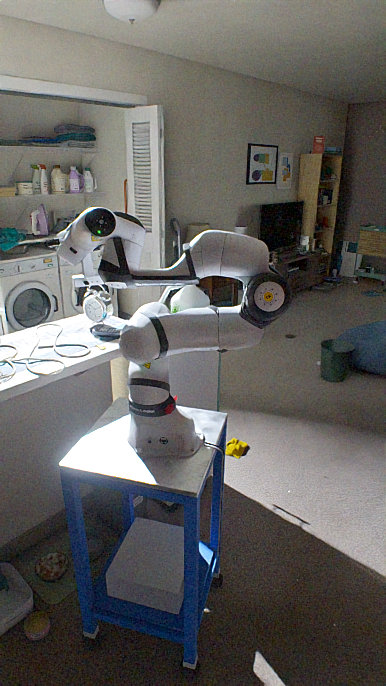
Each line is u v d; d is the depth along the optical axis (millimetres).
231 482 2229
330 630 1492
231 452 2429
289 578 1695
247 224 4990
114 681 1333
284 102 4904
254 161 4742
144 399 1151
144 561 1397
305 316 4746
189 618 1224
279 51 3405
